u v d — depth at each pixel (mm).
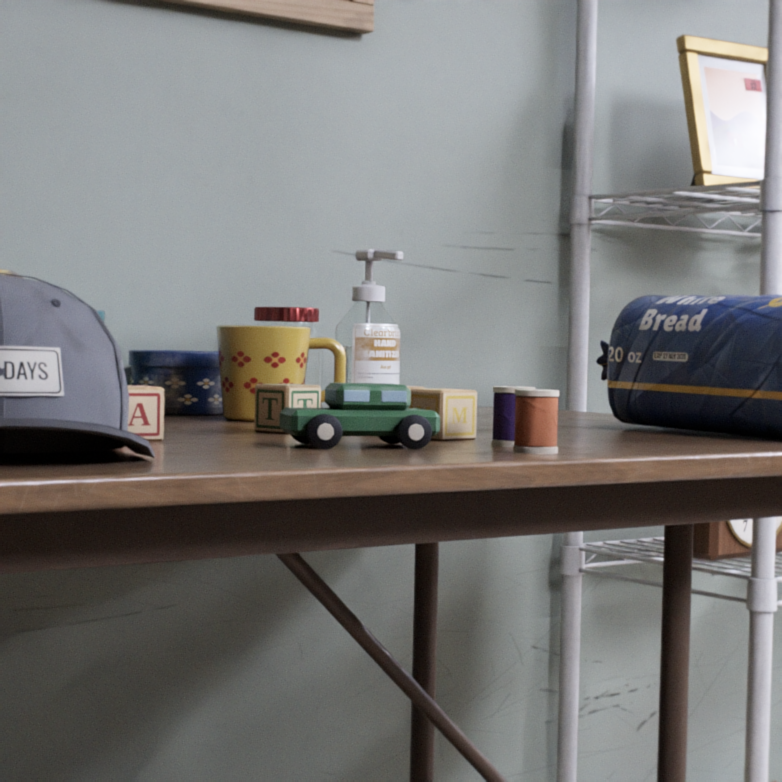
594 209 2018
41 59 1567
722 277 2165
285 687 1773
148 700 1671
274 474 926
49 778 1608
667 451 1163
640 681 2107
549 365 1985
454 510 1072
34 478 840
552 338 1986
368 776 1847
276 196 1736
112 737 1648
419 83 1845
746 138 1954
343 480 955
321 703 1803
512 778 1980
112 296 1625
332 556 1802
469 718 1934
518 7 1928
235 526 970
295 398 1274
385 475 974
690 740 2170
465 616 1923
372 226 1814
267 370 1440
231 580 1725
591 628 2049
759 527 1727
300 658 1783
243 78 1704
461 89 1882
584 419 1639
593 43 1951
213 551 962
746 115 1962
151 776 1677
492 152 1914
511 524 1102
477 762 1477
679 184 2108
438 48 1859
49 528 897
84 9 1592
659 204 2058
